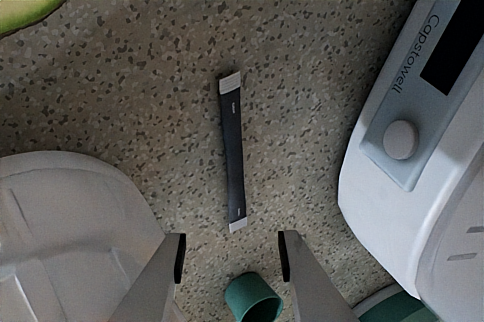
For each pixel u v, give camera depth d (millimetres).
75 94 311
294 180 418
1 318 244
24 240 251
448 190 341
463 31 325
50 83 302
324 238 473
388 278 549
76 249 261
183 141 358
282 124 383
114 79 315
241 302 444
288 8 333
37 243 252
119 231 269
